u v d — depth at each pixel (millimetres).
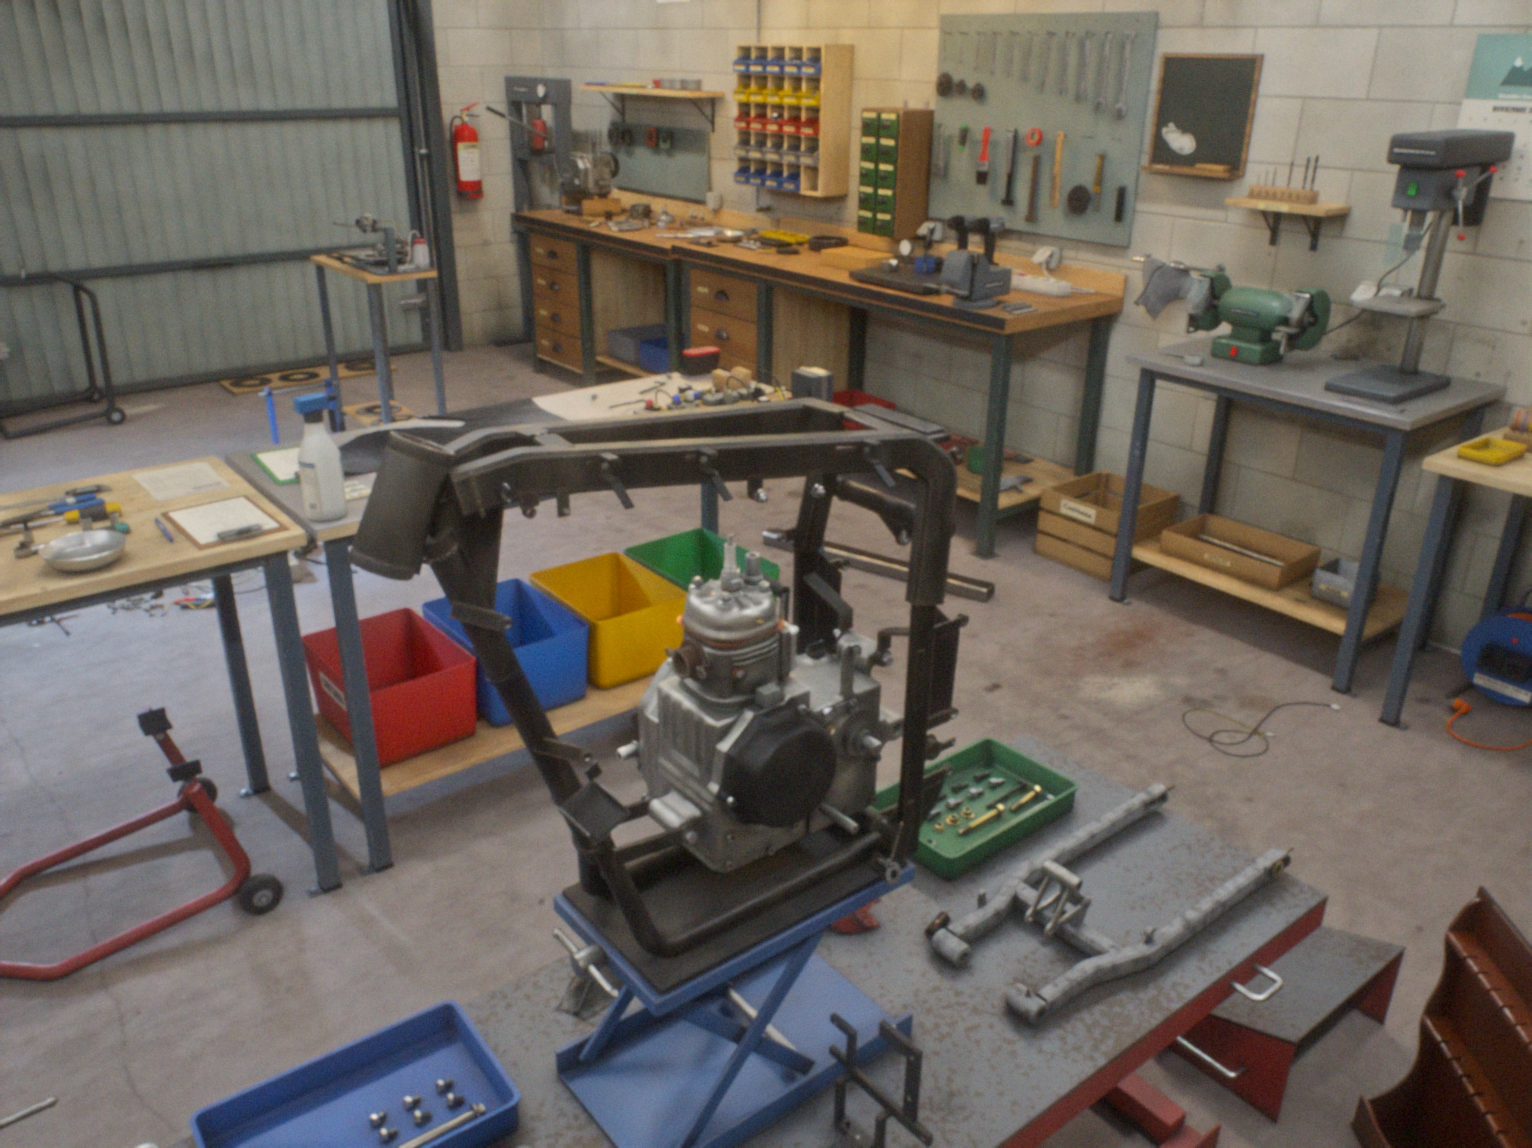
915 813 1451
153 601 4092
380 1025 2344
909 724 1388
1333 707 3490
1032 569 4409
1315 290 3573
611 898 1407
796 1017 1617
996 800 2074
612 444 1090
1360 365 3735
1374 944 2323
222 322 6652
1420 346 3482
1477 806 3055
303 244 6785
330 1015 2367
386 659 3166
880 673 3671
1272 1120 2152
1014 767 2157
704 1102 1391
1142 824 2035
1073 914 1731
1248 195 3885
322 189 6752
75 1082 2210
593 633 3115
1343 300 3833
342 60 6596
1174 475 4479
